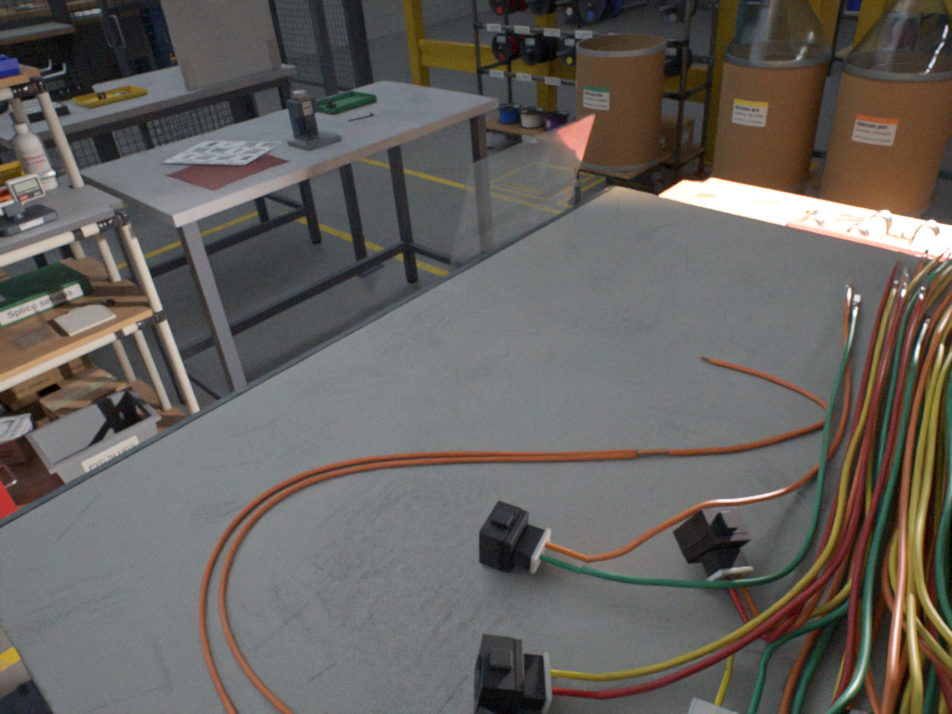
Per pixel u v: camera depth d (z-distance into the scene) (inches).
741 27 129.66
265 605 10.48
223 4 113.52
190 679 9.56
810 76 113.96
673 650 9.41
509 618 10.00
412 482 12.42
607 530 11.21
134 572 11.18
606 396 14.06
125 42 170.86
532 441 13.10
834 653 9.21
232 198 72.22
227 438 13.81
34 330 71.56
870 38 130.98
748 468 12.12
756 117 118.17
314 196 164.39
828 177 116.80
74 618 10.52
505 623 9.94
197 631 10.19
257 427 14.03
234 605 10.52
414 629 9.96
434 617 10.10
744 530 10.16
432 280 125.31
